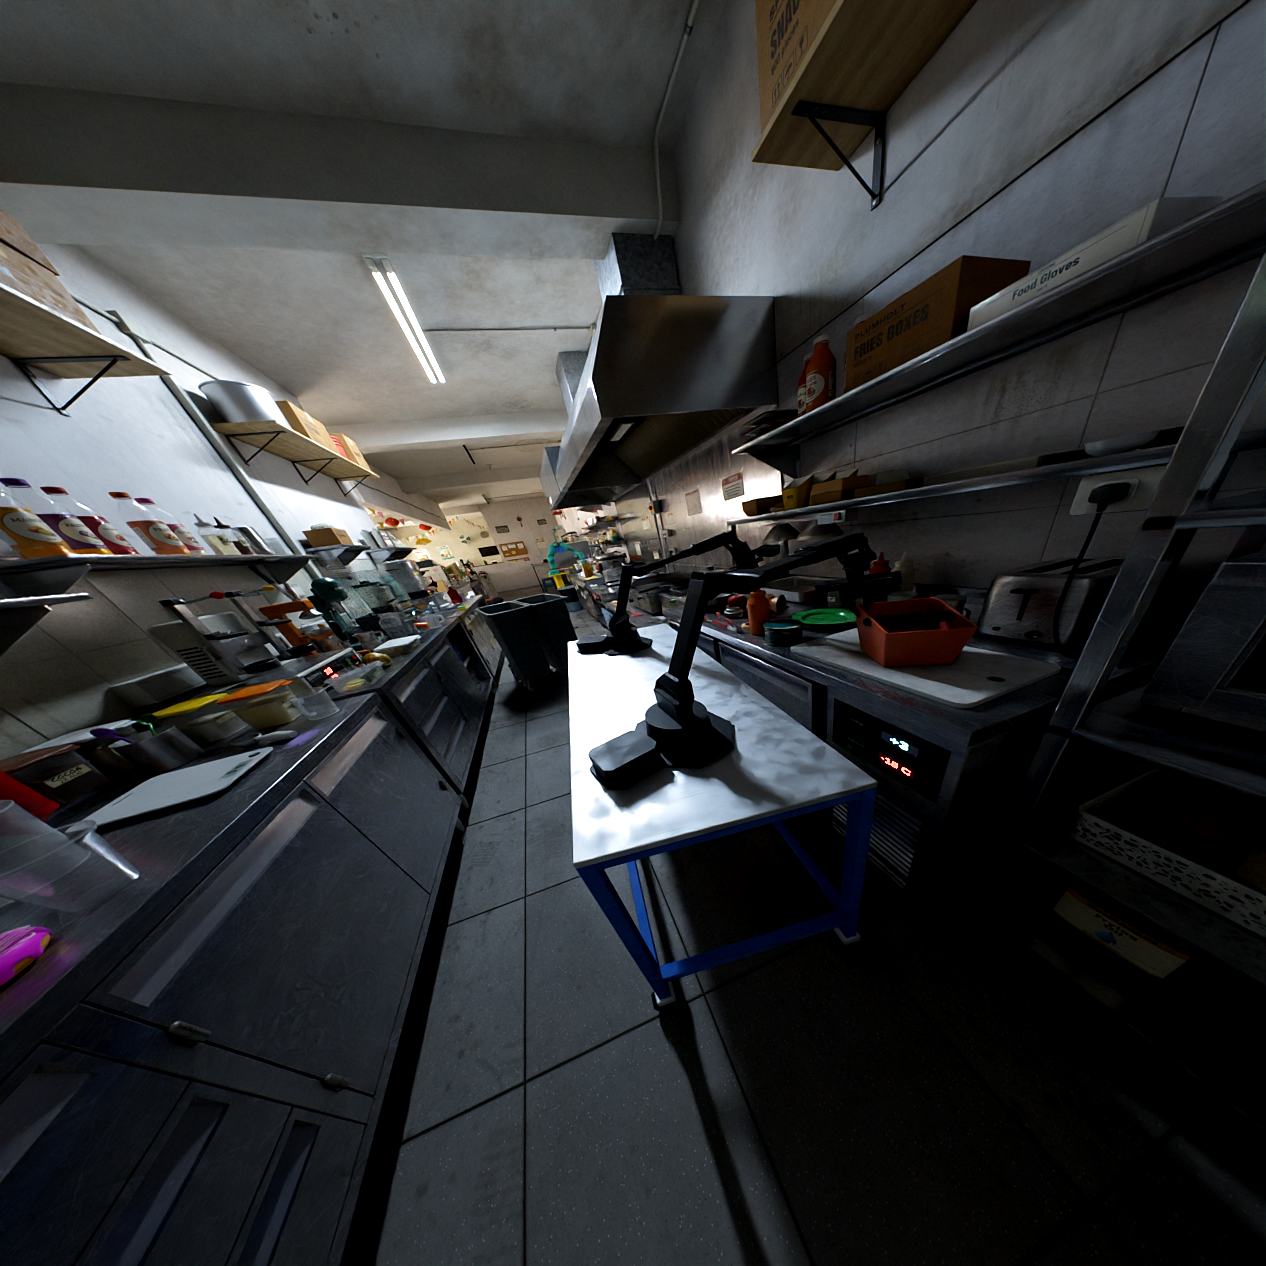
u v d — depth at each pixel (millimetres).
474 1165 581
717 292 1430
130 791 659
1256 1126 456
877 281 924
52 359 1032
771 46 728
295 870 605
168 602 916
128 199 1078
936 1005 678
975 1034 635
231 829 535
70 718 834
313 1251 435
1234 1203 460
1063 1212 471
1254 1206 456
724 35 1036
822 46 657
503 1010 775
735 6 981
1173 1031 538
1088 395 685
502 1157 585
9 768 625
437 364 2500
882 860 782
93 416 1167
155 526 1050
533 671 2358
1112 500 504
